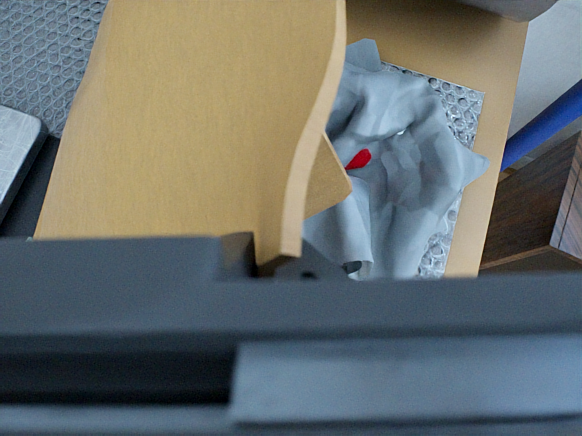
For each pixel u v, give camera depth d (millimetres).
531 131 380
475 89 335
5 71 325
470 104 331
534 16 678
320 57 99
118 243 52
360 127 250
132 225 147
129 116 156
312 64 101
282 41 114
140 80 156
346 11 352
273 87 114
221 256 53
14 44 332
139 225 145
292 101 103
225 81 130
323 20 103
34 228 256
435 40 347
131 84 158
